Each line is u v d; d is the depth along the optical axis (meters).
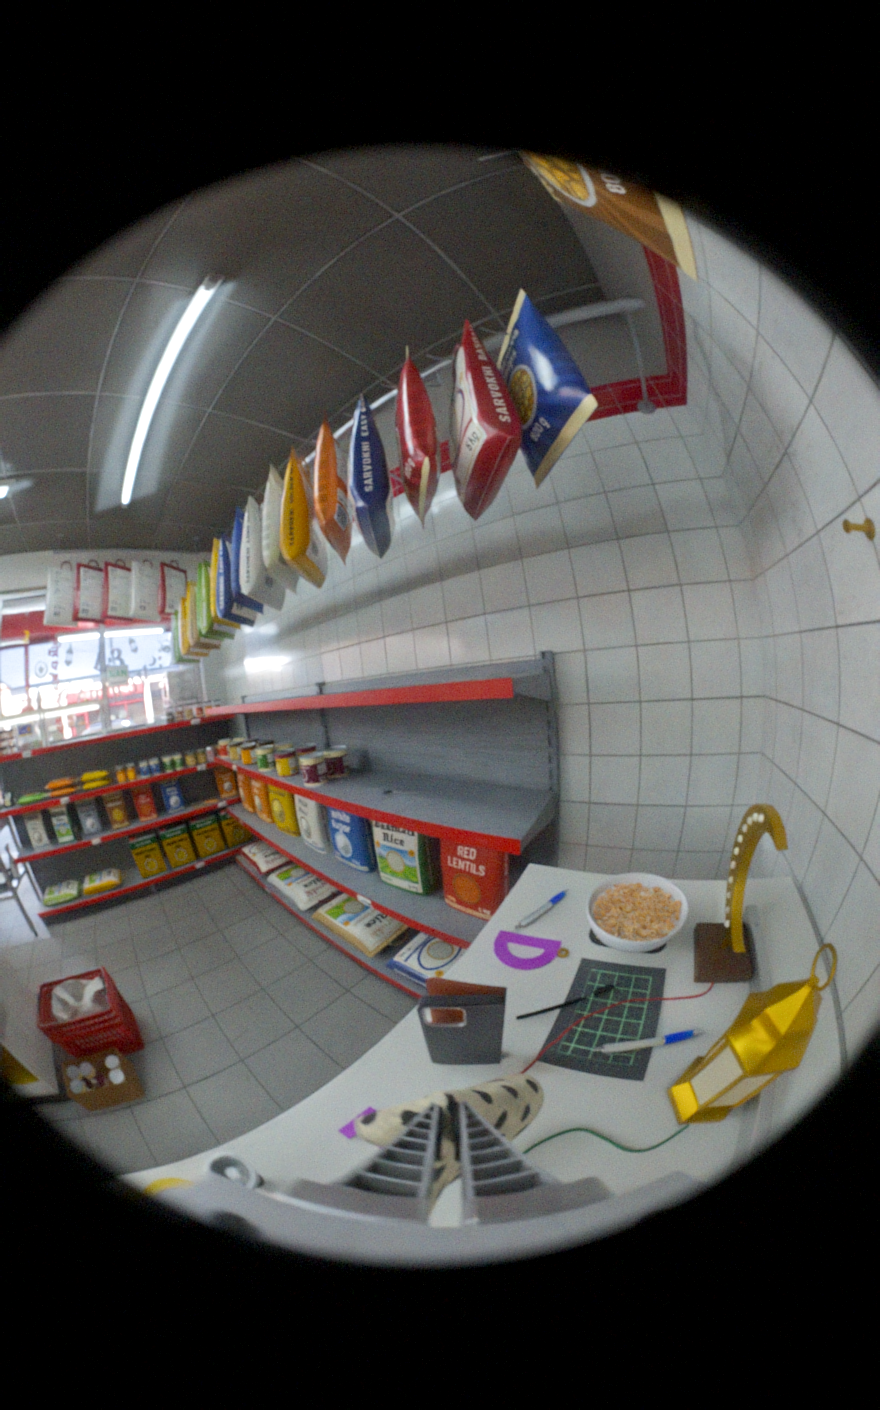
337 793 1.085
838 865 0.133
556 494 0.766
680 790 0.673
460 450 0.415
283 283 0.329
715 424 0.341
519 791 0.915
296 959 1.214
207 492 1.493
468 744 1.055
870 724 0.114
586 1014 0.231
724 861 0.576
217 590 0.973
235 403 0.876
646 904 0.345
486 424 0.325
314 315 0.524
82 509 0.987
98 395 0.389
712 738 0.608
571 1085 0.141
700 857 0.628
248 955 1.192
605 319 0.425
